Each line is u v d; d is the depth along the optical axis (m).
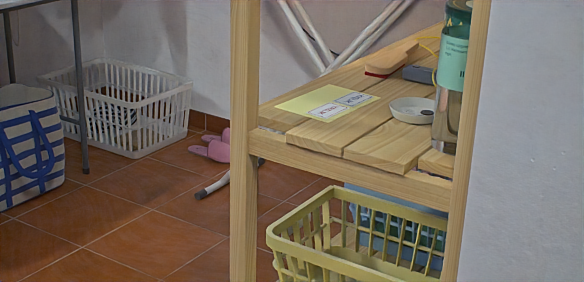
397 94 1.473
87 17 3.694
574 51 0.933
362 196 1.615
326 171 1.274
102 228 2.765
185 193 3.029
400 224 1.646
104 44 3.816
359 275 1.366
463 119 1.113
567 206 0.994
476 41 1.069
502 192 1.036
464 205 1.152
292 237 2.747
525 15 0.951
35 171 2.923
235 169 1.371
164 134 3.404
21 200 2.895
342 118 1.353
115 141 3.436
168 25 3.561
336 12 3.077
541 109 0.975
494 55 0.987
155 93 3.730
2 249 2.618
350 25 3.061
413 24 2.917
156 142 3.354
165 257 2.604
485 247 1.073
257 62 1.312
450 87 1.182
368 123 1.335
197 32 3.482
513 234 1.045
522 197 1.023
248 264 1.436
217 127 3.570
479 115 1.021
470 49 1.077
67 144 3.419
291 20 2.704
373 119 1.353
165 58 3.630
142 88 3.766
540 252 1.032
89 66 3.775
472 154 1.121
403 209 1.571
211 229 2.782
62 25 3.583
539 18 0.943
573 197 0.986
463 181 1.142
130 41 3.717
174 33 3.556
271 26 3.261
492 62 0.991
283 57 3.274
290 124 1.324
